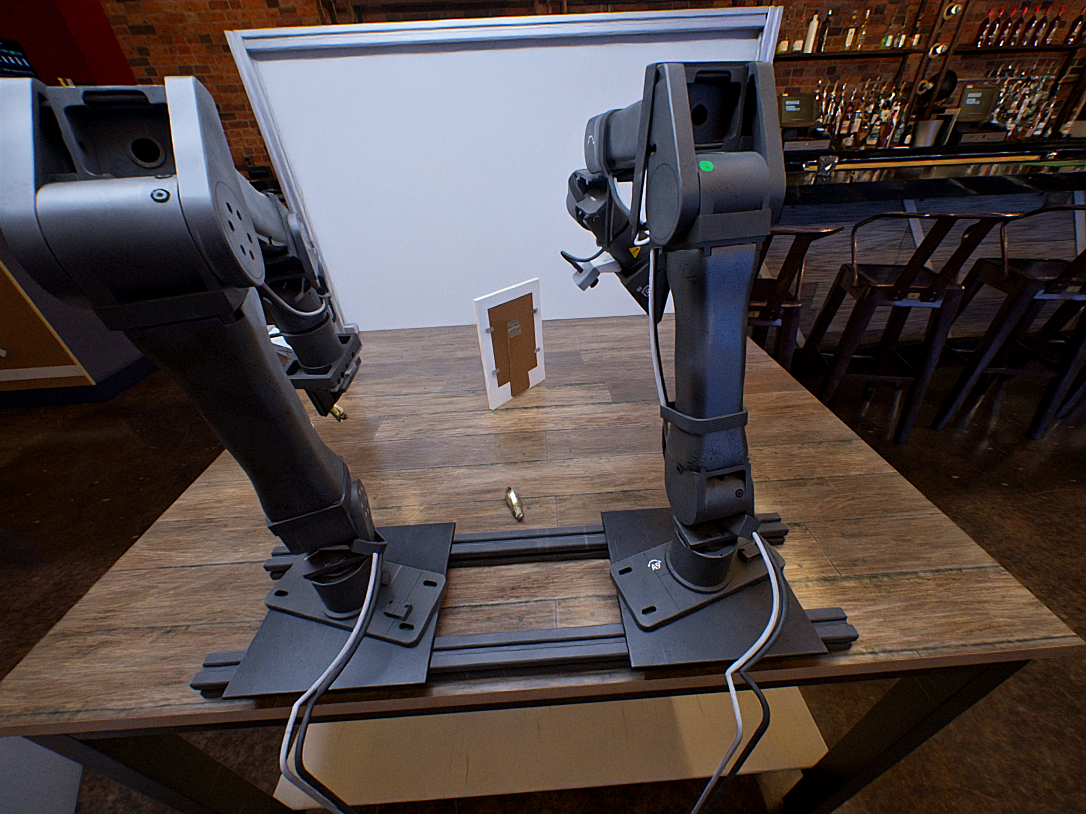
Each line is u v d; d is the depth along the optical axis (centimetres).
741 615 40.6
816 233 121.6
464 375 92.2
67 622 46.5
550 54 85.1
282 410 29.1
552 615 45.0
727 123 32.2
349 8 342.4
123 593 49.4
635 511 52.3
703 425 34.7
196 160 21.1
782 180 29.6
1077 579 130.5
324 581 39.2
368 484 63.7
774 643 35.3
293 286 47.0
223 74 385.0
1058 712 101.5
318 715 40.0
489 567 50.4
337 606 40.1
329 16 367.8
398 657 38.6
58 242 18.9
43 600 139.7
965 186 177.4
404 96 87.8
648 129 30.8
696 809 45.4
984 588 45.4
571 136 93.4
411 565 47.0
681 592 41.8
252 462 30.3
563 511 57.5
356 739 84.4
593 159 49.9
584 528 51.1
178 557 53.6
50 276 19.4
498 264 108.6
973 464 176.1
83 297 20.7
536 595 47.1
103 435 222.8
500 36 80.9
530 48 84.4
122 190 19.8
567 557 50.5
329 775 79.6
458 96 88.3
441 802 92.7
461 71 85.9
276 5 361.5
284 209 43.0
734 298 32.0
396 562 47.4
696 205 28.8
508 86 87.7
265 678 37.5
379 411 81.2
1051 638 40.7
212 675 38.4
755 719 84.4
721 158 29.2
